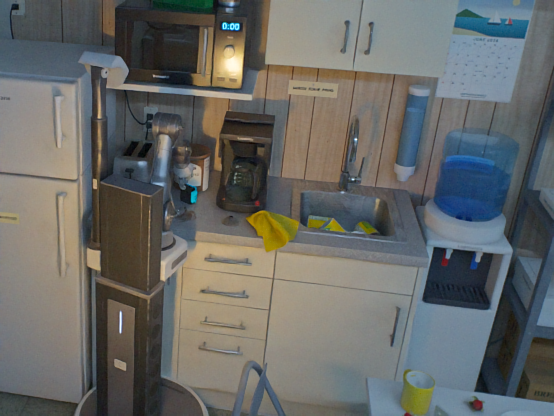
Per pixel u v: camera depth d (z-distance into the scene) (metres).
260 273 2.638
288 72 2.875
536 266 2.889
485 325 2.715
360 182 2.919
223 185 2.856
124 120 3.092
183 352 2.852
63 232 2.551
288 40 2.528
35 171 2.534
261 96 2.937
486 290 2.746
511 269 3.049
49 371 2.907
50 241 2.645
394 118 2.874
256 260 2.619
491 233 2.592
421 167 2.937
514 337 3.008
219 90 2.566
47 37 3.001
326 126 2.939
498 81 2.738
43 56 2.694
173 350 2.857
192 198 2.755
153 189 2.103
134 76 2.587
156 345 2.326
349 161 2.703
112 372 2.391
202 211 2.723
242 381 1.950
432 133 2.871
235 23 2.441
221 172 2.844
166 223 2.280
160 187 2.118
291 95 2.912
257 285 2.662
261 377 2.021
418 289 2.547
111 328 2.318
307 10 2.474
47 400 3.026
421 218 2.788
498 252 2.585
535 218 2.938
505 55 2.695
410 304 2.588
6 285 2.766
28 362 2.907
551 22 2.622
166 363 2.891
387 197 2.901
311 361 2.758
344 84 2.854
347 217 2.950
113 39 2.952
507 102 2.765
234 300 2.708
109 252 2.225
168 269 2.281
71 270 2.681
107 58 2.057
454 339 2.764
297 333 2.717
